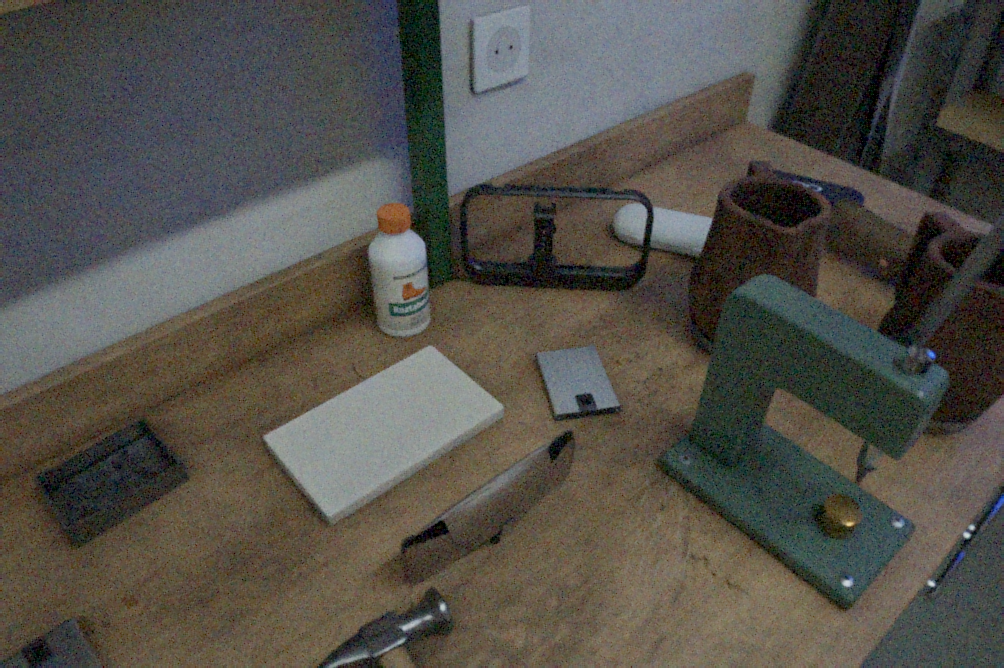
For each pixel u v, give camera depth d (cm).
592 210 103.4
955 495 67.1
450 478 68.9
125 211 65.8
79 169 61.2
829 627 57.7
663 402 76.1
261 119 70.1
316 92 72.5
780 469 67.3
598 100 101.1
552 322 85.5
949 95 179.2
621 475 69.2
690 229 93.2
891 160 190.3
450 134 86.8
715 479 66.5
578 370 78.3
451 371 77.4
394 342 83.0
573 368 78.5
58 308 66.0
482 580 61.1
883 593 59.8
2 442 66.0
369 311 87.0
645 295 89.3
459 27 79.8
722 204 72.1
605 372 78.1
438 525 59.7
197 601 59.4
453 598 59.9
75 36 55.9
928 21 162.1
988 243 45.9
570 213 102.9
